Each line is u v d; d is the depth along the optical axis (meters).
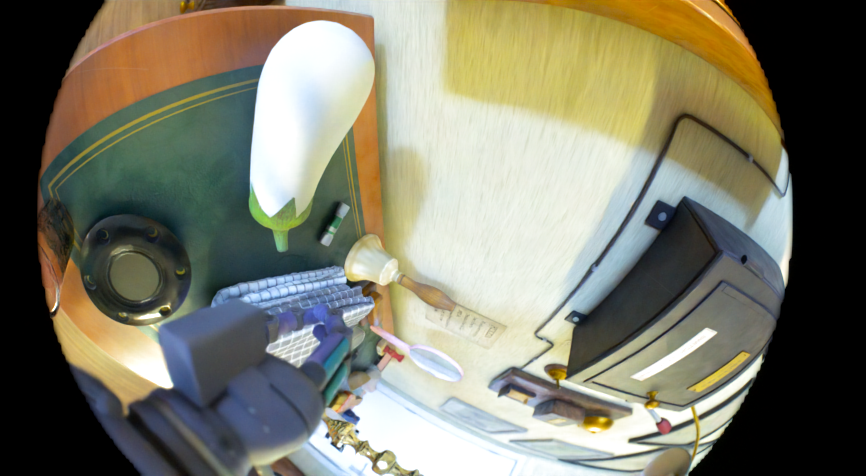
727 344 0.067
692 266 0.099
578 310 0.269
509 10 0.144
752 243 0.069
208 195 0.126
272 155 0.121
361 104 0.139
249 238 0.168
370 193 0.305
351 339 0.101
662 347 0.122
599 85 0.140
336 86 0.111
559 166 0.199
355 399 0.511
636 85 0.120
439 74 0.214
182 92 0.085
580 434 0.497
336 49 0.102
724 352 0.070
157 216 0.094
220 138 0.120
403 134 0.282
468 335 0.459
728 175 0.088
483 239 0.302
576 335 0.264
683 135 0.110
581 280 0.245
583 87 0.149
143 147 0.075
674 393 0.124
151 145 0.079
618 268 0.207
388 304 0.510
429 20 0.184
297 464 0.947
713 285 0.077
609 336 0.183
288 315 0.116
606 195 0.183
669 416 0.226
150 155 0.081
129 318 0.071
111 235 0.060
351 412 0.527
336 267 0.285
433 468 1.034
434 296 0.280
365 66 0.120
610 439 0.420
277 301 0.170
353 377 0.444
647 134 0.133
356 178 0.268
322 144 0.133
